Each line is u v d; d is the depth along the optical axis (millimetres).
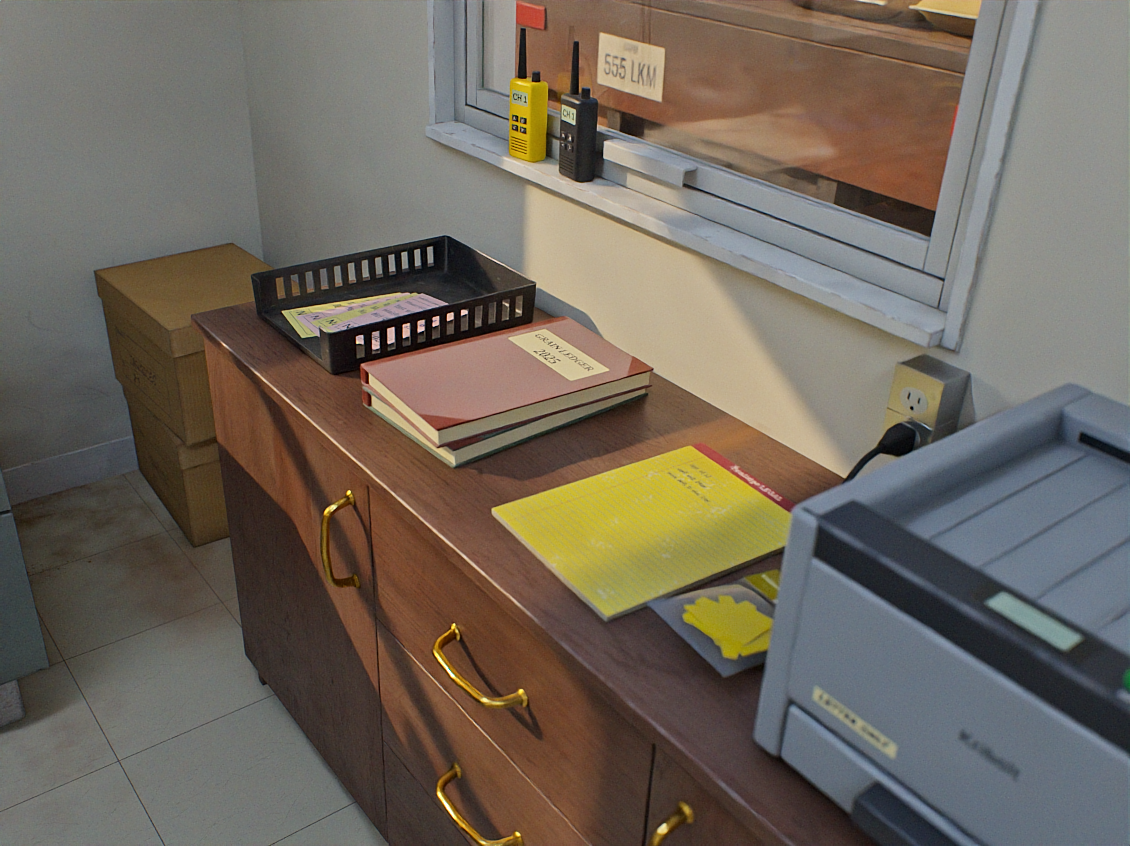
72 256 2335
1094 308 1010
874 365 1232
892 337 1202
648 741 963
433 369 1389
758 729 891
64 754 1831
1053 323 1047
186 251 2485
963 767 726
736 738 916
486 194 1768
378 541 1328
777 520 1197
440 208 1894
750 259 1305
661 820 981
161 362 2192
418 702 1365
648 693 960
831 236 1275
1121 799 637
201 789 1777
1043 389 1074
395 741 1467
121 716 1912
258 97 2378
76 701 1940
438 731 1339
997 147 1037
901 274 1206
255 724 1908
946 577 721
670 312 1486
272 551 1669
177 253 2453
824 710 821
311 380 1464
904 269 1202
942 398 1119
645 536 1160
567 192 1553
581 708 1042
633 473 1272
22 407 2402
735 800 862
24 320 2328
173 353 2117
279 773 1813
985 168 1053
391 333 1589
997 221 1065
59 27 2141
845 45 2704
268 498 1616
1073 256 1013
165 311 2168
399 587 1314
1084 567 788
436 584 1228
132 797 1757
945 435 1156
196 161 2415
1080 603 751
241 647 2082
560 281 1670
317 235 2328
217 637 2104
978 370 1127
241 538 1781
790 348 1328
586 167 1541
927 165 2589
